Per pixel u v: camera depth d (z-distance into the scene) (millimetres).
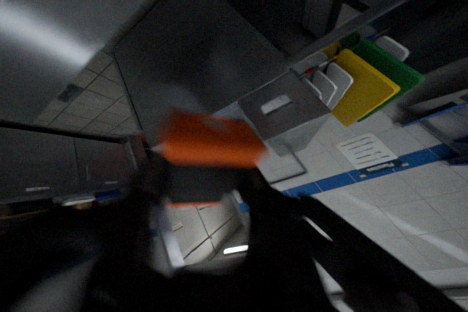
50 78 284
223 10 513
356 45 490
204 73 508
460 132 678
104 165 1339
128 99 678
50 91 307
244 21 595
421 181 707
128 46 745
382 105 554
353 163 823
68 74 288
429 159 706
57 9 205
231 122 77
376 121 808
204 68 511
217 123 72
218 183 72
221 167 59
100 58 868
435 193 683
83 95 1057
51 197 935
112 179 1321
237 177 69
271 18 826
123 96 1178
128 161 1571
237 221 3822
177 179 62
